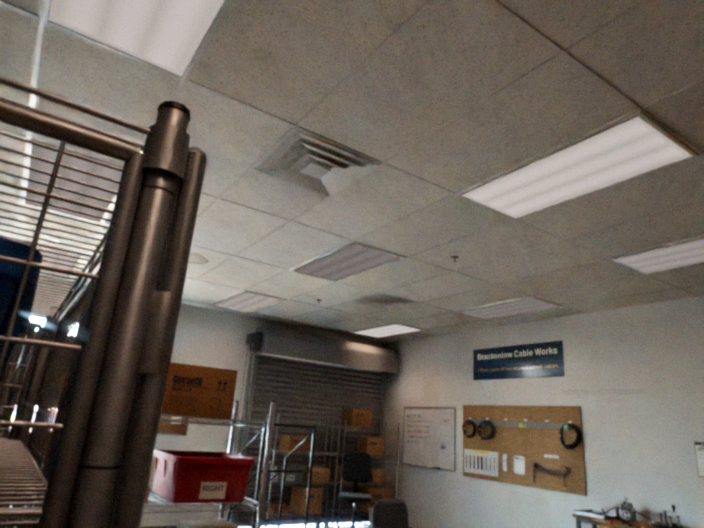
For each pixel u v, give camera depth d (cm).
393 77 231.1
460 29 200.9
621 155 277.6
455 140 276.8
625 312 577.4
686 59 207.5
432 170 310.1
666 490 501.7
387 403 893.5
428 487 766.3
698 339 509.2
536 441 631.2
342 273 529.7
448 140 277.3
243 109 263.4
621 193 320.8
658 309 548.1
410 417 833.7
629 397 551.9
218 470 240.1
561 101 238.7
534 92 234.0
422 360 843.5
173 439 687.6
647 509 511.8
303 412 799.9
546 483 607.2
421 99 244.9
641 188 312.8
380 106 252.6
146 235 37.1
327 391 834.1
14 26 217.4
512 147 279.4
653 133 256.2
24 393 122.9
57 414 80.2
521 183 316.1
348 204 366.4
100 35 217.7
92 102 267.3
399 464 831.3
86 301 83.9
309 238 439.4
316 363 833.0
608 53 207.4
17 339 32.1
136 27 211.6
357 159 303.2
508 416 674.3
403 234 414.5
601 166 290.0
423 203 355.8
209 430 717.1
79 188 371.8
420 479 784.0
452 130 267.9
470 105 246.6
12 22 215.2
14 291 41.0
